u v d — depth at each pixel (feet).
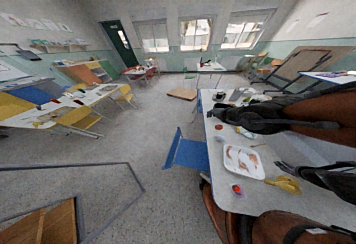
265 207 1.071
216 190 1.214
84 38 9.099
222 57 11.341
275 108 0.294
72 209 2.262
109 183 2.805
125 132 4.483
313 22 5.901
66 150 3.808
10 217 1.546
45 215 2.188
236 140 1.822
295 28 6.938
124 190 2.651
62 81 7.882
